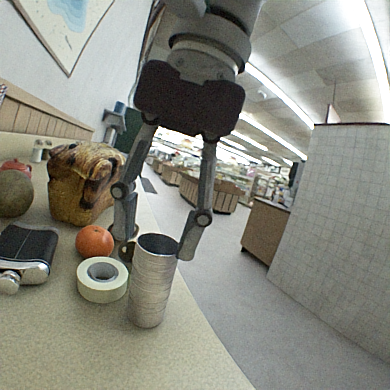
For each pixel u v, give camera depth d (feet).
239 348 2.485
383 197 3.317
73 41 1.495
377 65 5.531
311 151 5.634
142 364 0.238
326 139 5.188
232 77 0.241
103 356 0.216
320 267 4.301
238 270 5.941
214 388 0.221
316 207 5.016
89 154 0.709
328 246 4.313
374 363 1.749
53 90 1.611
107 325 0.304
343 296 3.408
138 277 0.343
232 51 0.212
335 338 2.798
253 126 24.020
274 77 11.090
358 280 3.250
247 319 3.425
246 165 76.140
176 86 0.219
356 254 3.547
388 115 8.636
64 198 0.653
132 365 0.226
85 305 0.328
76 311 0.293
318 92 10.724
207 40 0.192
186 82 0.218
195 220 0.317
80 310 0.303
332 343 2.635
